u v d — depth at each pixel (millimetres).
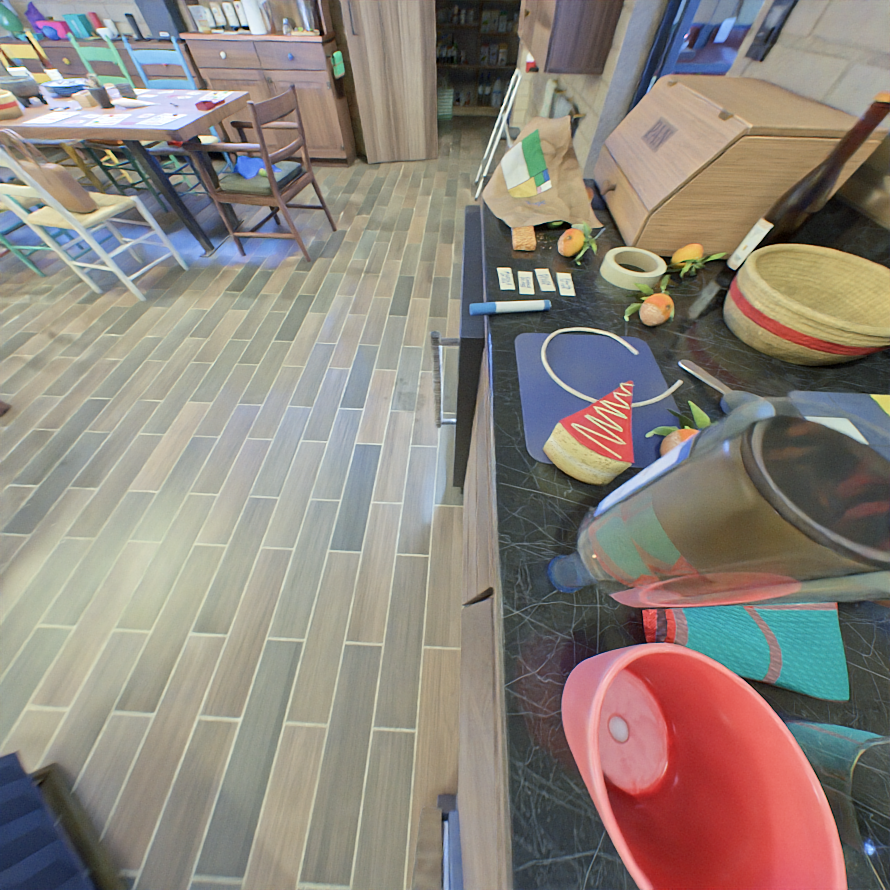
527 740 214
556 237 628
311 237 2502
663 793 191
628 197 587
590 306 497
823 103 498
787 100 508
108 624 1010
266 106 1673
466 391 672
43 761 834
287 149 1896
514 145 685
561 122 620
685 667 179
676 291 523
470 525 687
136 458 1355
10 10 2737
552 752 211
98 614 1025
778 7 632
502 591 266
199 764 834
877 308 425
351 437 1426
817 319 363
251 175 1995
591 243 558
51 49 2747
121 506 1233
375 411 1512
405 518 1216
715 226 528
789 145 435
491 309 467
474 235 755
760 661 222
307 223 2643
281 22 2822
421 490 1283
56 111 1747
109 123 1622
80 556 1126
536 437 352
